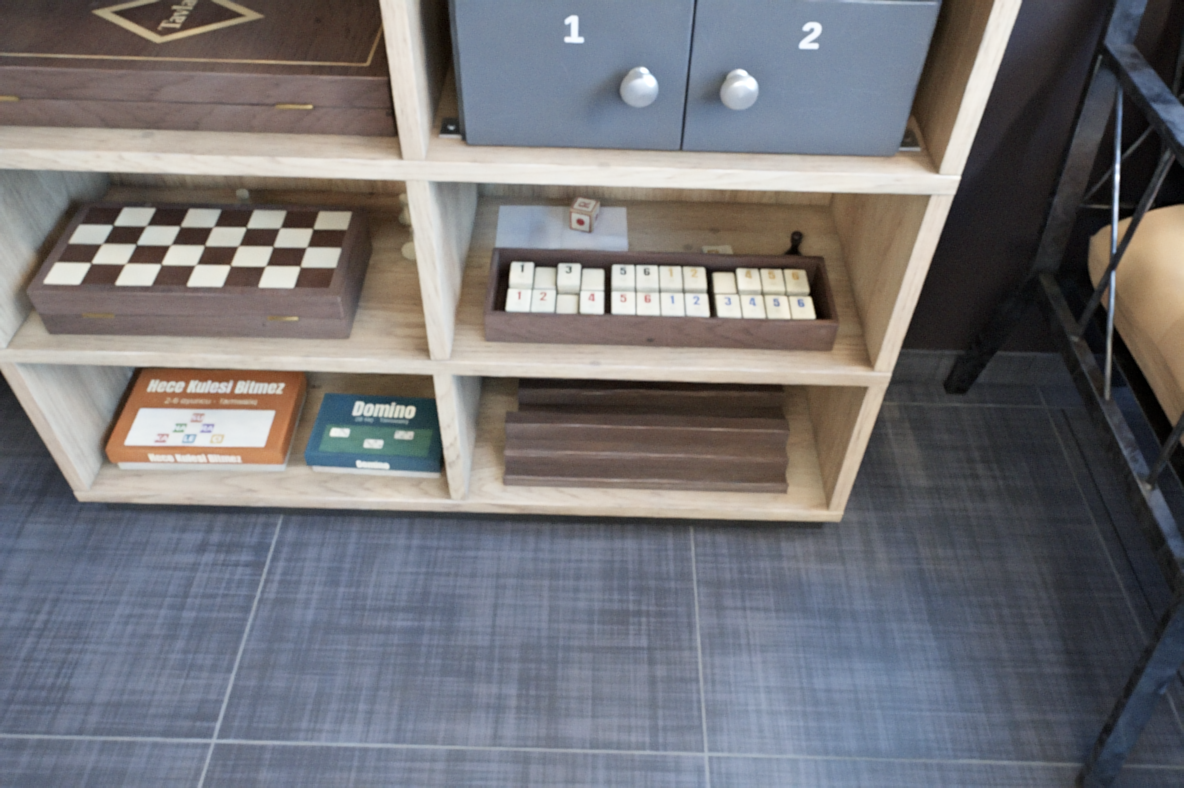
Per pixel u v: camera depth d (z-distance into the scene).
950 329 1.542
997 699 1.225
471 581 1.331
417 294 1.211
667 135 0.936
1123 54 1.110
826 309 1.155
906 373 1.607
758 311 1.146
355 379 1.485
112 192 1.351
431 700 1.208
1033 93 1.243
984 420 1.563
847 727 1.195
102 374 1.352
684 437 1.347
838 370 1.130
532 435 1.350
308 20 0.995
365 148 0.945
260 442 1.329
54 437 1.243
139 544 1.363
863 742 1.182
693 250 1.285
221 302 1.108
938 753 1.174
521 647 1.262
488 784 1.137
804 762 1.163
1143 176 1.330
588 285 1.185
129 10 1.002
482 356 1.135
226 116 0.947
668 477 1.346
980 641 1.282
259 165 0.937
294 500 1.328
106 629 1.268
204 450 1.318
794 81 0.893
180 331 1.141
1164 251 1.121
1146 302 1.122
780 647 1.270
